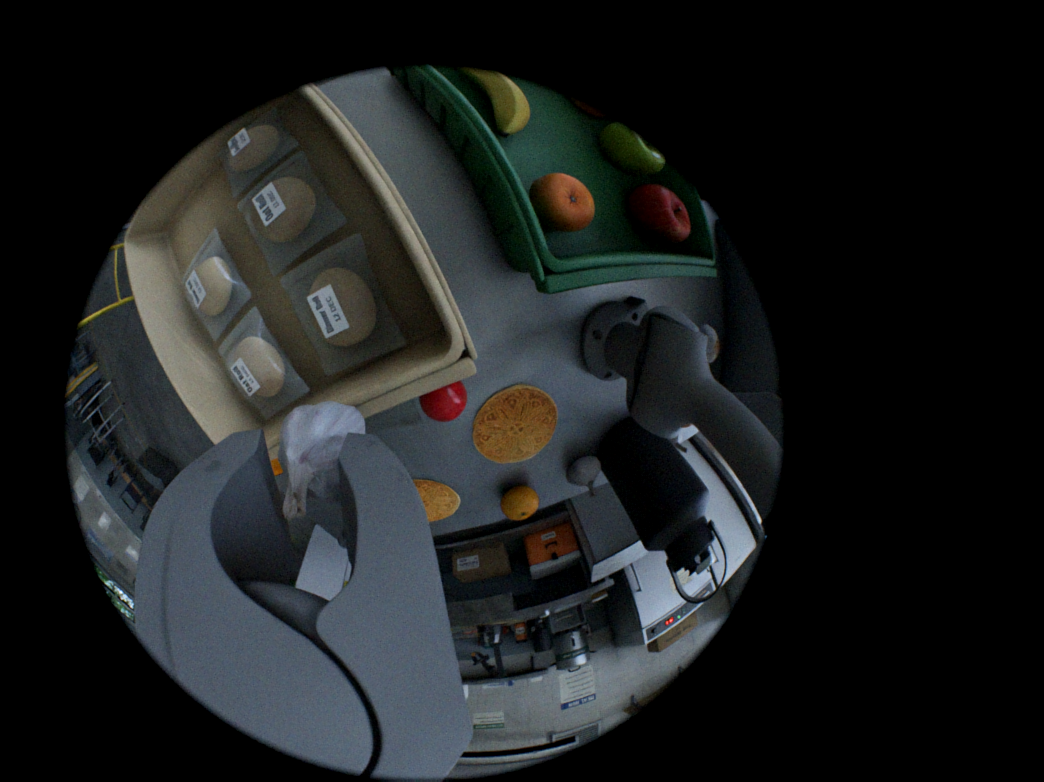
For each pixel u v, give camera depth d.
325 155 0.107
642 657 0.553
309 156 0.104
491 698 0.921
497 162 0.079
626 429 0.271
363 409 0.179
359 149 0.068
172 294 0.148
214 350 0.223
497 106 0.054
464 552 1.835
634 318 0.183
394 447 0.326
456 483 0.366
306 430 0.100
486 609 1.234
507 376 0.261
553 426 0.295
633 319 0.184
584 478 0.300
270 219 0.113
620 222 0.126
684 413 0.110
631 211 0.105
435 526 0.442
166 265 0.125
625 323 0.181
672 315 0.105
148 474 1.496
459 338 0.144
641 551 0.673
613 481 0.278
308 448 0.099
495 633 1.164
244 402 0.264
